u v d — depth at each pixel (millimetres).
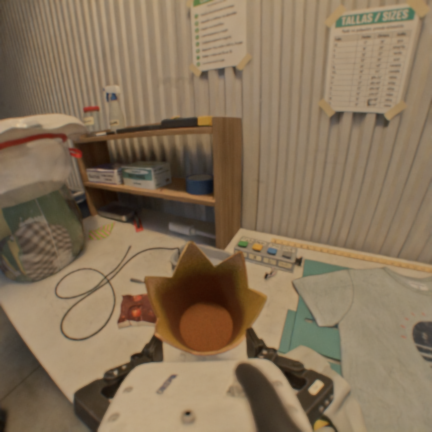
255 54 589
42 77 1151
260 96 638
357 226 660
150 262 664
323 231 718
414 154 487
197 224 905
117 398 81
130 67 820
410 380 271
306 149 640
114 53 811
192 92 746
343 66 485
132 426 64
